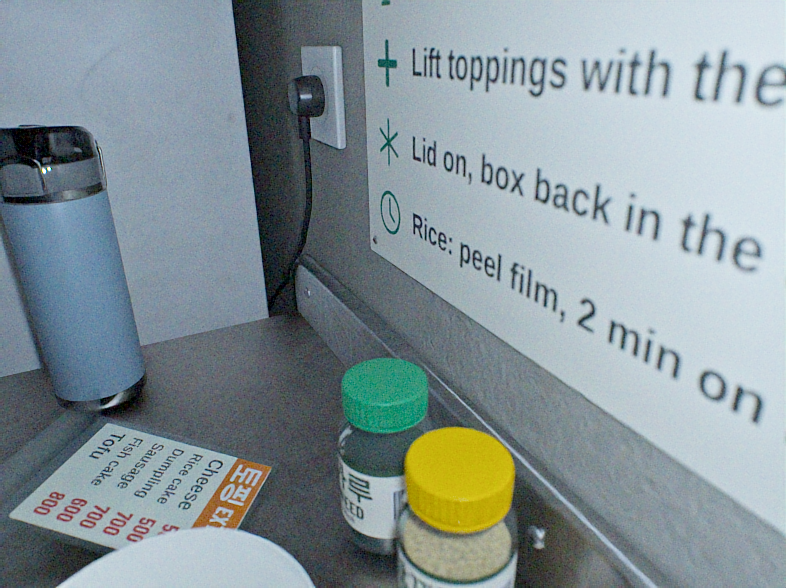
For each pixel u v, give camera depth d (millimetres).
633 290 257
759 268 204
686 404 244
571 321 298
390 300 511
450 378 438
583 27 253
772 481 216
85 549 384
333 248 620
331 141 537
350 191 544
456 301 400
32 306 480
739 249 209
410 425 342
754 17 189
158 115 615
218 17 608
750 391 217
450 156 370
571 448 325
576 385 305
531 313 327
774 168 193
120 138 606
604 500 308
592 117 259
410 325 484
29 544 389
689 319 234
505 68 305
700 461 243
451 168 372
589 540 294
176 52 602
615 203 257
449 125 364
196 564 310
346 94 507
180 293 694
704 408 236
